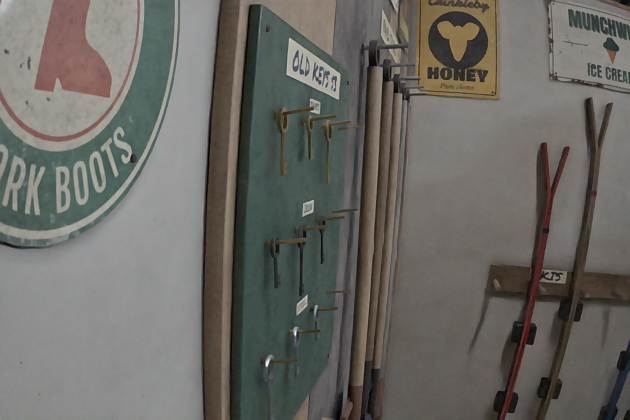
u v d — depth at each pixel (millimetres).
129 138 327
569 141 1872
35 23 219
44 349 258
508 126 1929
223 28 439
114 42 294
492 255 1991
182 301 431
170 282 408
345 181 971
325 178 754
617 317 1875
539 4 1839
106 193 308
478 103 1949
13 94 215
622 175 1825
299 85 587
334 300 974
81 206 284
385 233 1497
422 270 2065
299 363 706
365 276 1061
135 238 353
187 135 414
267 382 570
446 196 2015
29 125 231
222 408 478
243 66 457
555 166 1897
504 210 1964
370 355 1308
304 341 722
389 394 2147
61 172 263
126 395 347
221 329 467
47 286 262
